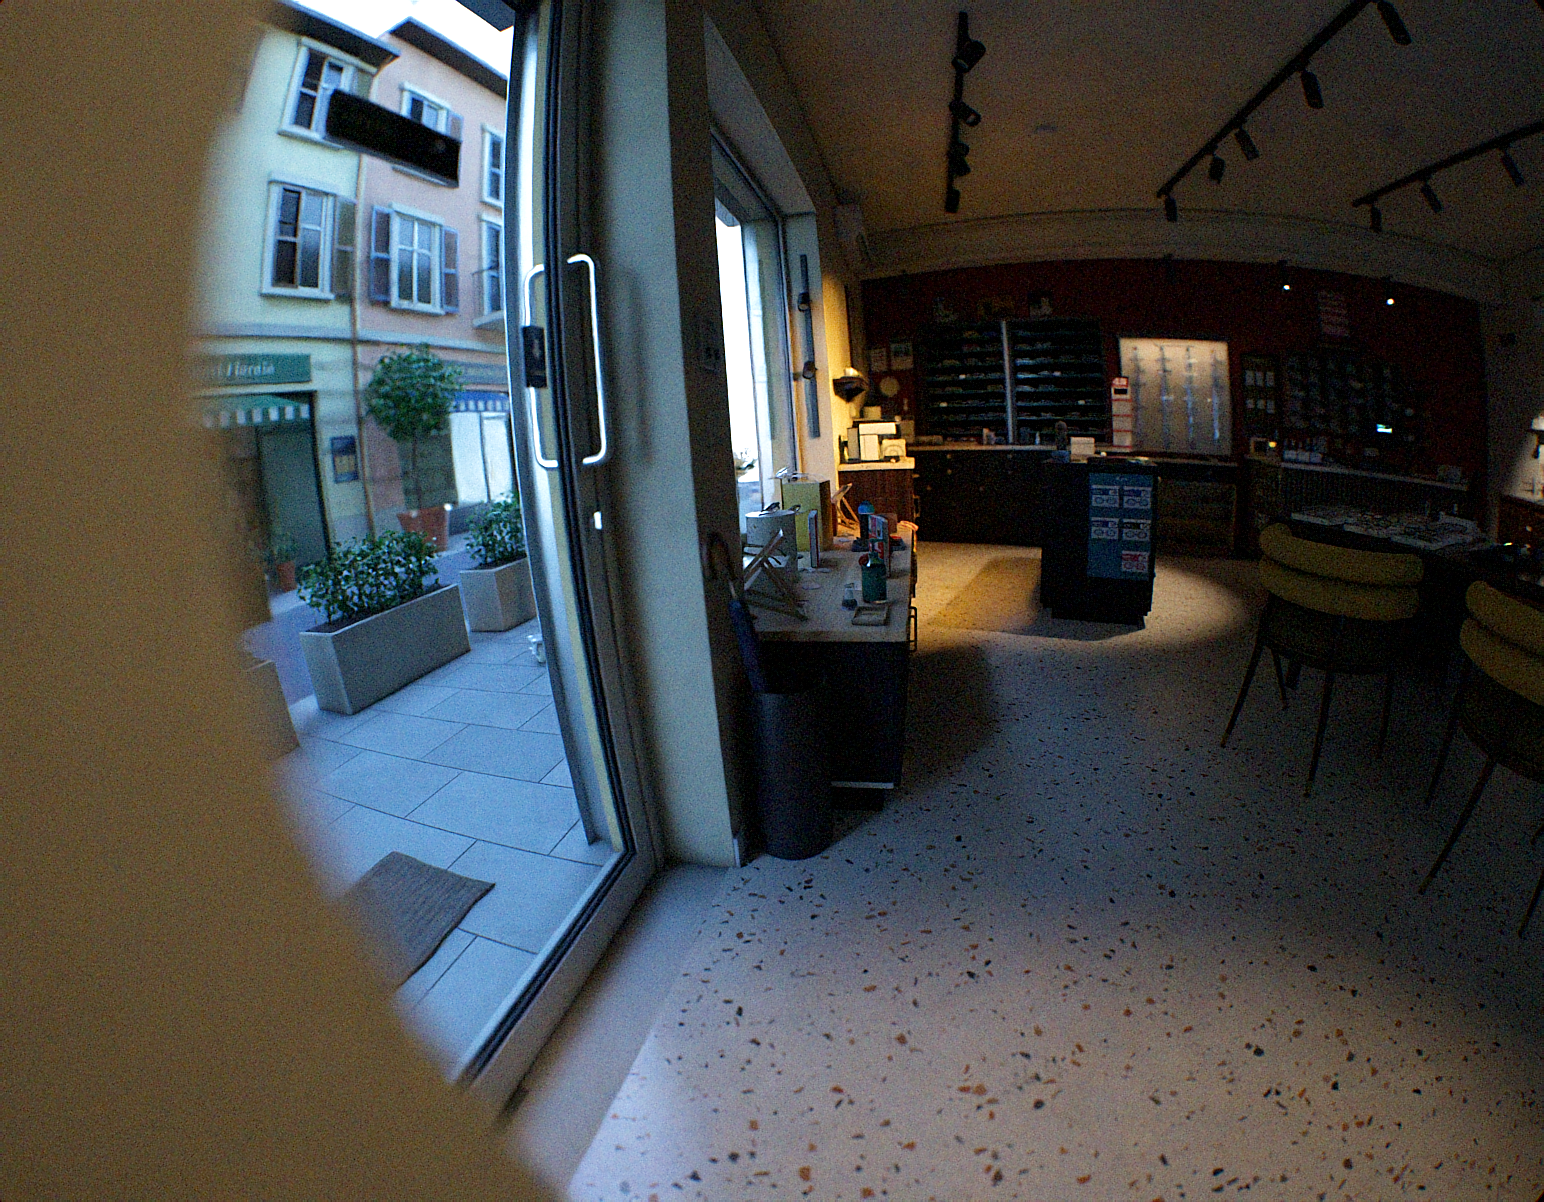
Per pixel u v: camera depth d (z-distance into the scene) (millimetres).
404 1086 80
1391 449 2516
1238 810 1341
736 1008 1019
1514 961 365
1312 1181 317
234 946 56
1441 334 2648
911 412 5891
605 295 1150
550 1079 829
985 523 5365
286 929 67
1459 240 1796
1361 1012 578
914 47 1969
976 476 5295
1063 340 4866
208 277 53
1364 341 3232
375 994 82
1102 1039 803
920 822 1589
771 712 1373
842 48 2013
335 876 80
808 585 1996
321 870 77
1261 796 1368
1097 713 2069
